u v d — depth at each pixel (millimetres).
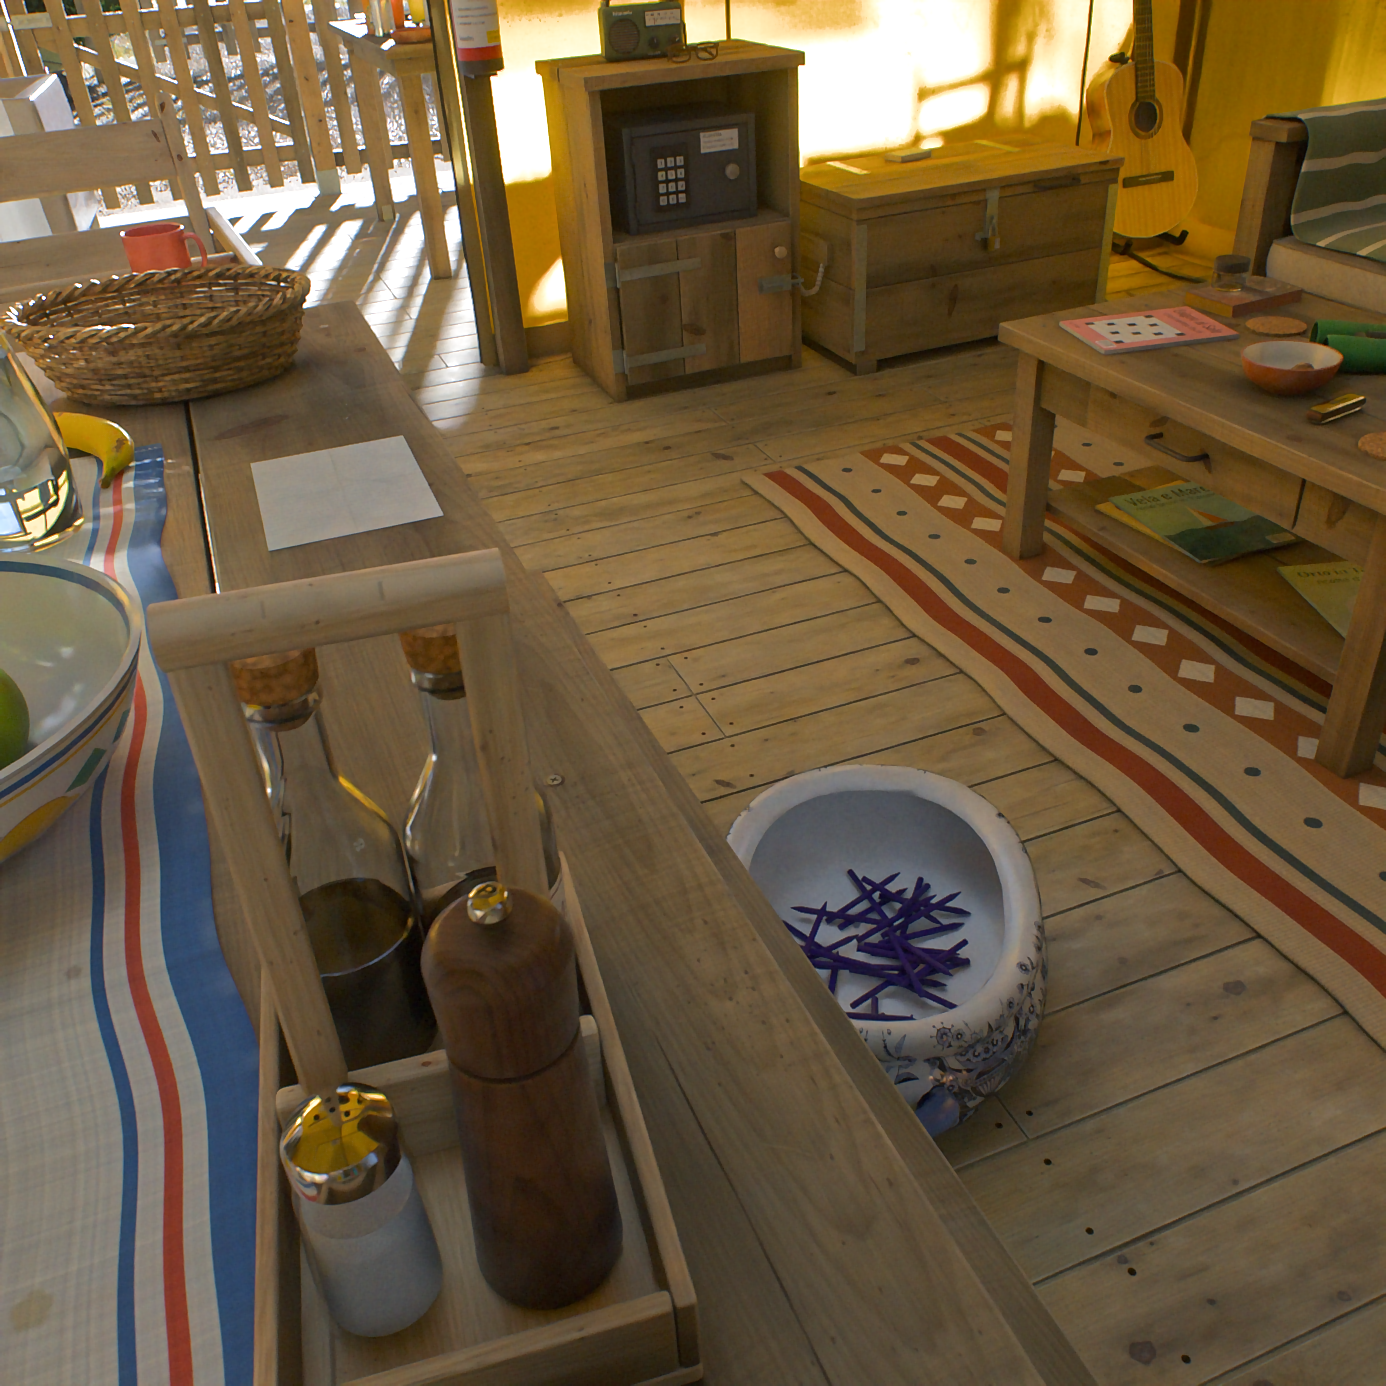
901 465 2816
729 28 3379
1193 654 2091
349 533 902
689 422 3140
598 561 2523
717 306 3234
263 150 5695
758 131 3259
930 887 1609
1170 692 2001
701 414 3182
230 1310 406
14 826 536
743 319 3279
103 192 5545
